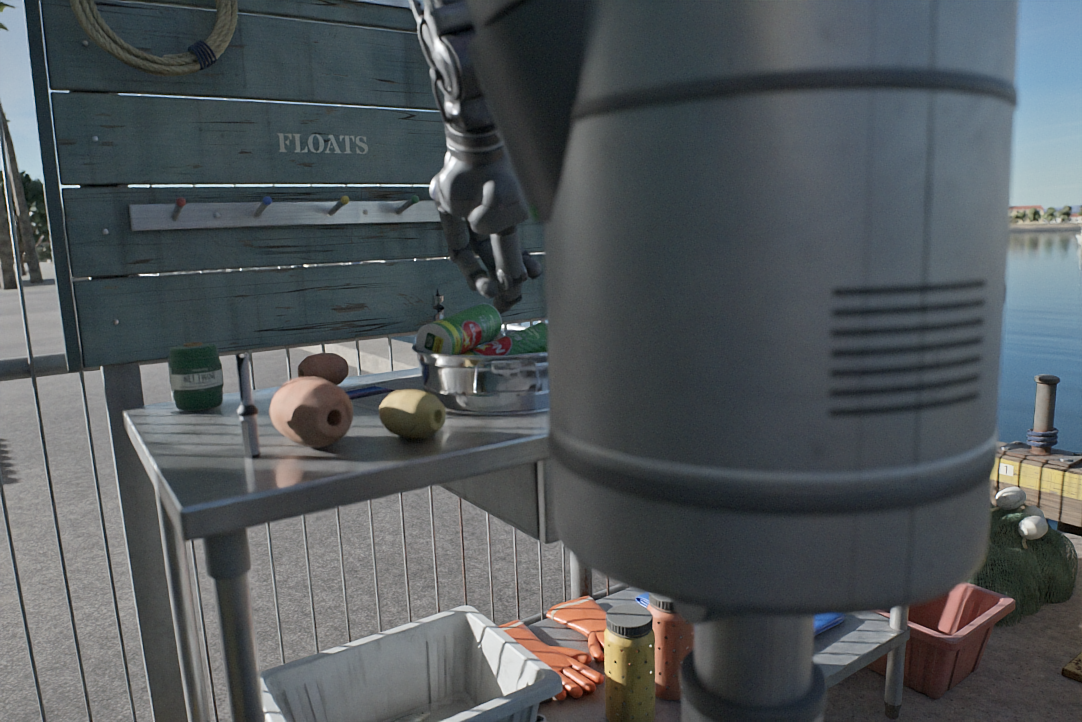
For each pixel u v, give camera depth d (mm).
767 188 429
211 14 1277
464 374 1100
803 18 409
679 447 477
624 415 500
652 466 489
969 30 424
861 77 410
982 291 464
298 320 1428
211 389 1201
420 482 902
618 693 1364
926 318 443
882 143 419
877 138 418
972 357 465
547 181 538
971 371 468
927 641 1713
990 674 1863
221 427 1095
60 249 1188
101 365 1250
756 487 460
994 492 2721
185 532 758
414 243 1543
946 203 435
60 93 1168
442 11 852
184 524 756
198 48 1219
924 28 413
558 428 581
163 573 1361
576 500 559
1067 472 2503
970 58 428
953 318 451
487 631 1430
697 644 654
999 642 2006
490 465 955
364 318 1501
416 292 1557
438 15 853
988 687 1810
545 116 512
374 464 884
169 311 1299
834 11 407
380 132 1472
